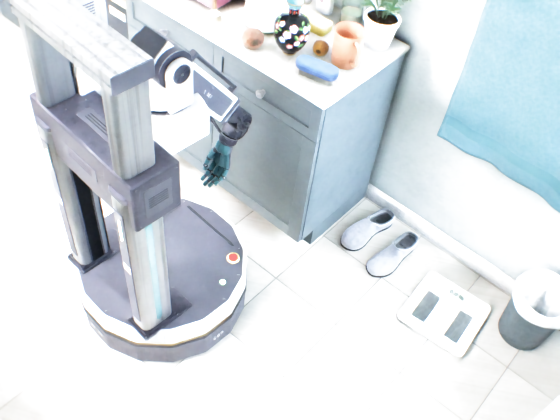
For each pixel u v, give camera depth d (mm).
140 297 1862
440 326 2431
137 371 2208
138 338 2070
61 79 1592
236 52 2089
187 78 1594
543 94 1875
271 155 2324
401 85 2371
